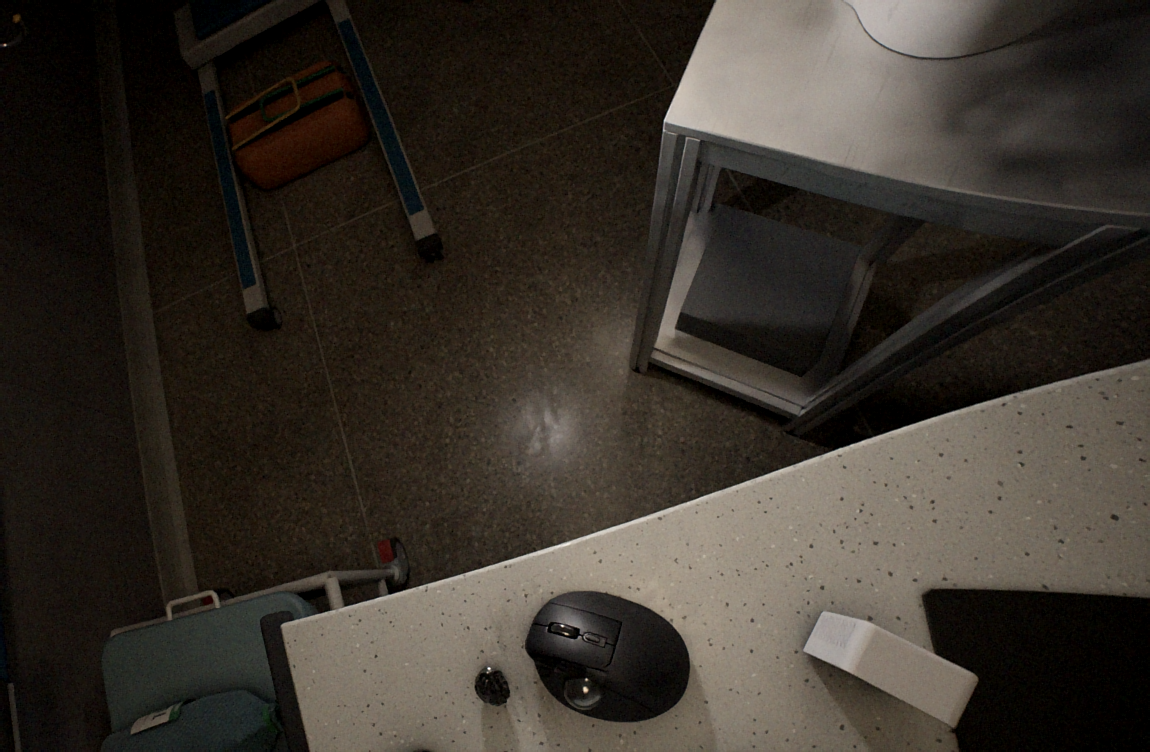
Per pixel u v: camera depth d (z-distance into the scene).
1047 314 1.102
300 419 1.643
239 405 1.721
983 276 0.577
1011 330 1.115
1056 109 0.458
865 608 0.431
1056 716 0.380
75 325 1.609
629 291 1.417
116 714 1.027
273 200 1.854
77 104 1.980
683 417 1.310
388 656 0.557
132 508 1.572
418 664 0.545
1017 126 0.464
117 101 2.228
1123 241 0.457
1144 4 0.459
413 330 1.590
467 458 1.463
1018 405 0.427
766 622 0.454
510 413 1.452
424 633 0.550
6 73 1.659
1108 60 0.456
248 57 2.057
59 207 1.708
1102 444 0.407
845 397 0.938
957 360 1.135
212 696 0.912
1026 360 1.096
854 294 1.105
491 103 1.670
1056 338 1.089
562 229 1.512
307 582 1.037
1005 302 0.565
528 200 1.562
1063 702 0.381
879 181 0.498
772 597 0.457
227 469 1.686
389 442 1.541
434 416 1.516
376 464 1.540
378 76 1.833
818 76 0.530
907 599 0.423
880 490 0.446
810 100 0.527
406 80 1.792
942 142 0.480
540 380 1.445
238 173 1.804
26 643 1.117
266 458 1.652
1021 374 1.094
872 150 0.498
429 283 1.606
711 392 1.300
